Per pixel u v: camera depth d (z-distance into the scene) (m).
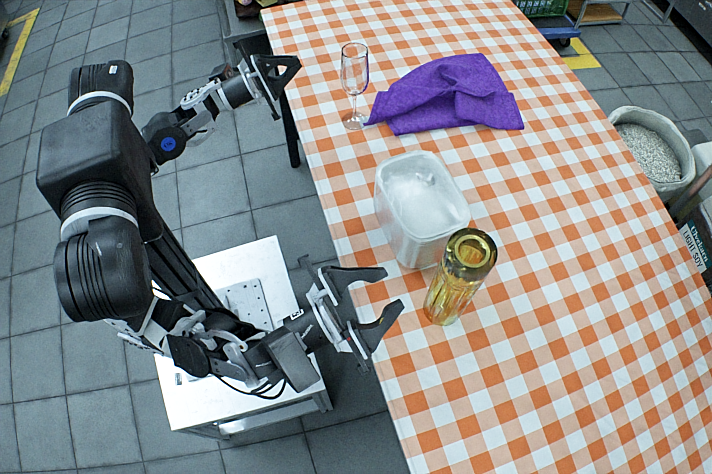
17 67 2.424
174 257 0.731
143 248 0.494
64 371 1.530
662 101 2.244
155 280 0.765
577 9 2.532
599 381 0.774
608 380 0.774
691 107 2.244
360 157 1.008
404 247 0.789
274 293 1.202
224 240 1.804
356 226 0.929
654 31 2.608
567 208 0.952
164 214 1.860
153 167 0.637
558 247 0.908
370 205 0.951
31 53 2.485
